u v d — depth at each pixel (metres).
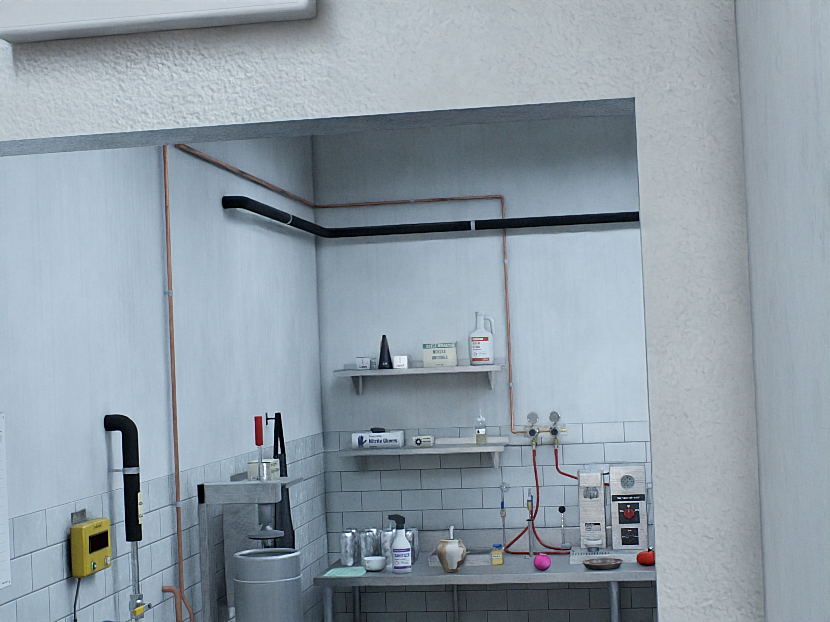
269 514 4.772
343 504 6.985
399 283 6.969
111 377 4.165
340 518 6.986
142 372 4.435
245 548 5.054
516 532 6.804
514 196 6.893
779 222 1.062
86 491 3.931
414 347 6.950
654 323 1.355
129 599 4.222
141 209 4.495
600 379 6.810
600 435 6.804
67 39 1.452
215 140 1.521
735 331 1.343
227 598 5.059
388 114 1.404
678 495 1.348
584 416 6.817
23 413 3.543
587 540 6.410
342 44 1.408
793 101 0.942
